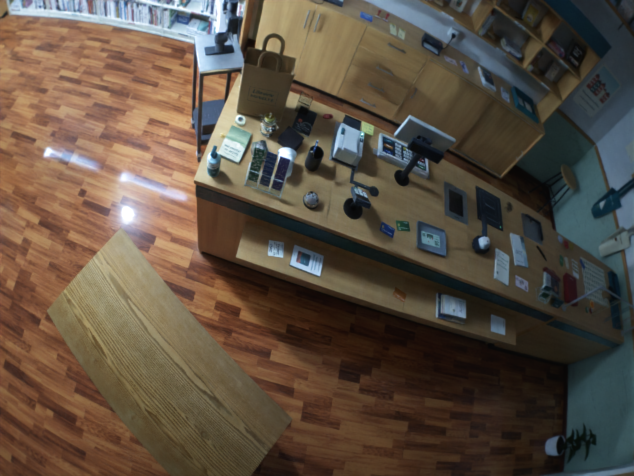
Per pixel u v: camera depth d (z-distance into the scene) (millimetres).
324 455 2223
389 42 2751
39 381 1772
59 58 2719
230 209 1897
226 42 2169
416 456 2386
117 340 1246
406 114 3368
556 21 2197
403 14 2867
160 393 1231
